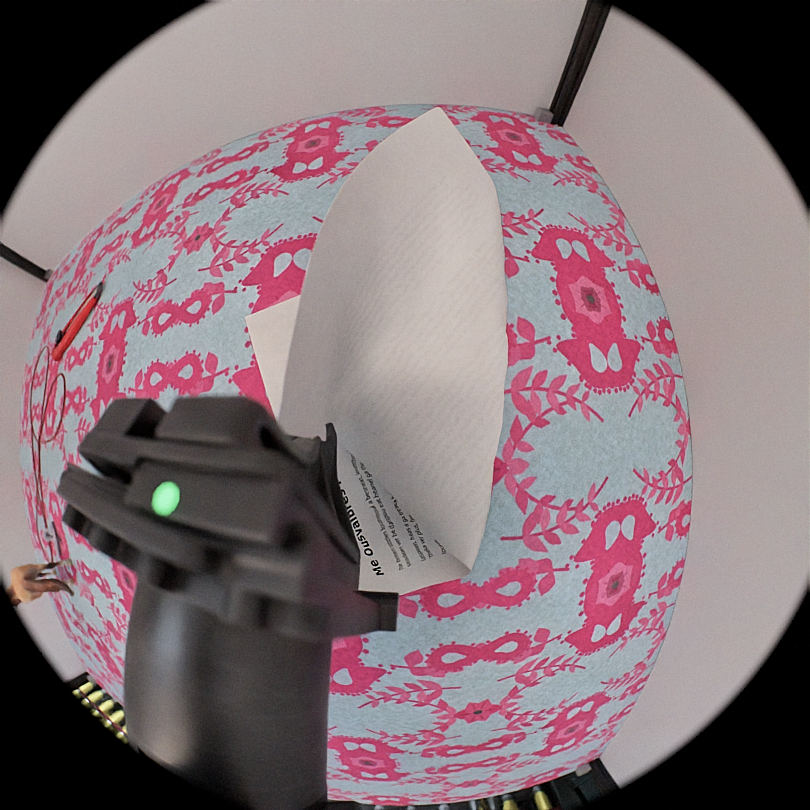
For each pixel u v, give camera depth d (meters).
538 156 0.205
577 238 0.187
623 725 0.099
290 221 0.191
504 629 0.145
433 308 0.158
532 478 0.161
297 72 0.149
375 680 0.139
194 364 0.175
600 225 0.190
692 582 0.125
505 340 0.152
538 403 0.167
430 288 0.157
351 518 0.158
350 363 0.151
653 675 0.114
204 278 0.186
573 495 0.158
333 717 0.129
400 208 0.129
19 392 0.174
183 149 0.195
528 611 0.147
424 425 0.148
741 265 0.081
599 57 0.082
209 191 0.205
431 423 0.147
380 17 0.089
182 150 0.196
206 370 0.174
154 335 0.180
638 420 0.164
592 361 0.171
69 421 0.170
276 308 0.174
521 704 0.129
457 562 0.144
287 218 0.192
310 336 0.092
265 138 0.218
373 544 0.155
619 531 0.153
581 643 0.139
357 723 0.128
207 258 0.189
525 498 0.159
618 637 0.136
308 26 0.086
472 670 0.139
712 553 0.112
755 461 0.087
